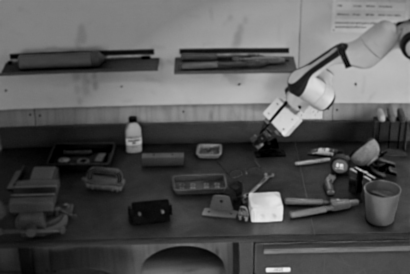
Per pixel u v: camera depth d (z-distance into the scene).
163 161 3.699
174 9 3.555
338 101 3.846
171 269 3.654
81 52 3.524
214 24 3.608
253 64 3.584
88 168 3.638
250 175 3.677
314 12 3.629
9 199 3.449
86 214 3.379
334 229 3.367
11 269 4.133
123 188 3.550
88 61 3.517
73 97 3.698
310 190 3.598
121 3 3.515
